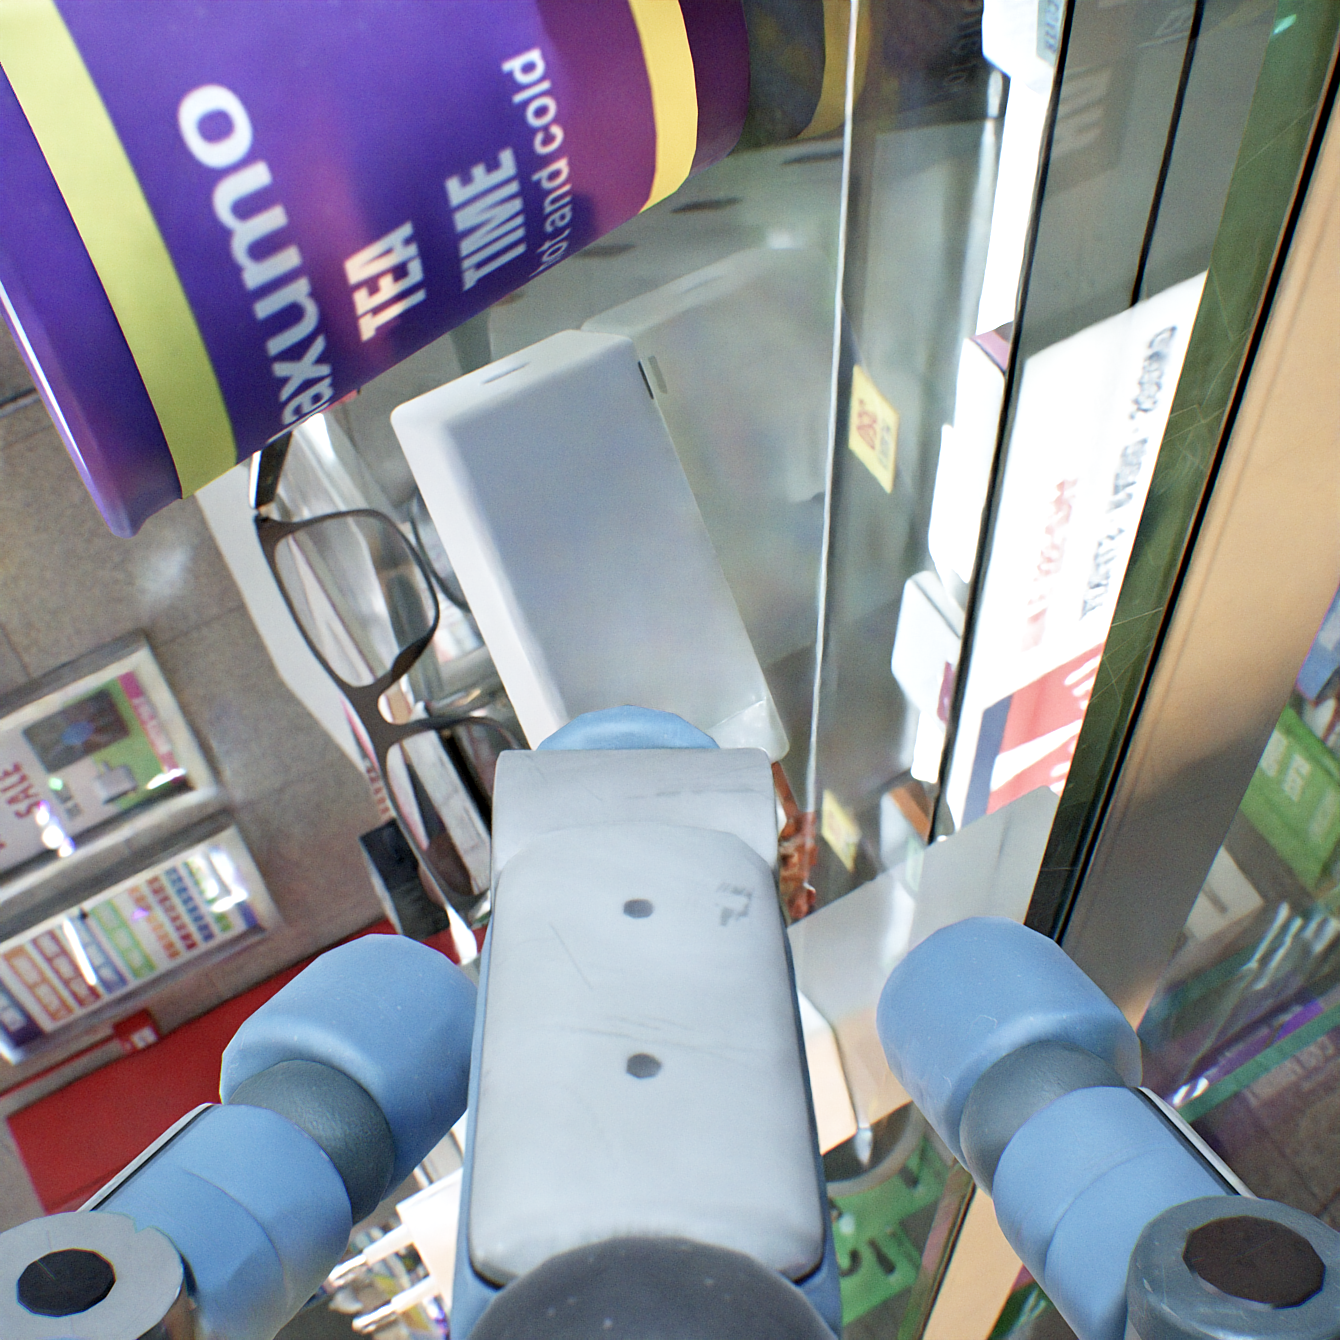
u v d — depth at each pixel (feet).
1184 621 0.680
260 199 0.614
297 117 0.613
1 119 0.574
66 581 9.853
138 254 0.598
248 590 7.446
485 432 0.961
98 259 0.592
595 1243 0.329
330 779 12.603
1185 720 0.760
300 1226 0.583
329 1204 0.597
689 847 0.435
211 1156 0.583
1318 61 0.467
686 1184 0.336
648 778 0.464
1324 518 0.679
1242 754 0.836
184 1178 0.573
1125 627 0.672
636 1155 0.342
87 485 0.767
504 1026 0.386
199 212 0.605
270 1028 0.650
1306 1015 3.551
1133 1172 0.578
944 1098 0.663
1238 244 0.514
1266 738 0.837
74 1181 13.243
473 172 0.656
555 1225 0.331
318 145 0.620
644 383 0.989
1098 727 0.732
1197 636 0.698
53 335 0.590
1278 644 0.753
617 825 0.444
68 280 0.590
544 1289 0.316
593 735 0.619
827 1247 0.348
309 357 0.664
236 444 0.681
